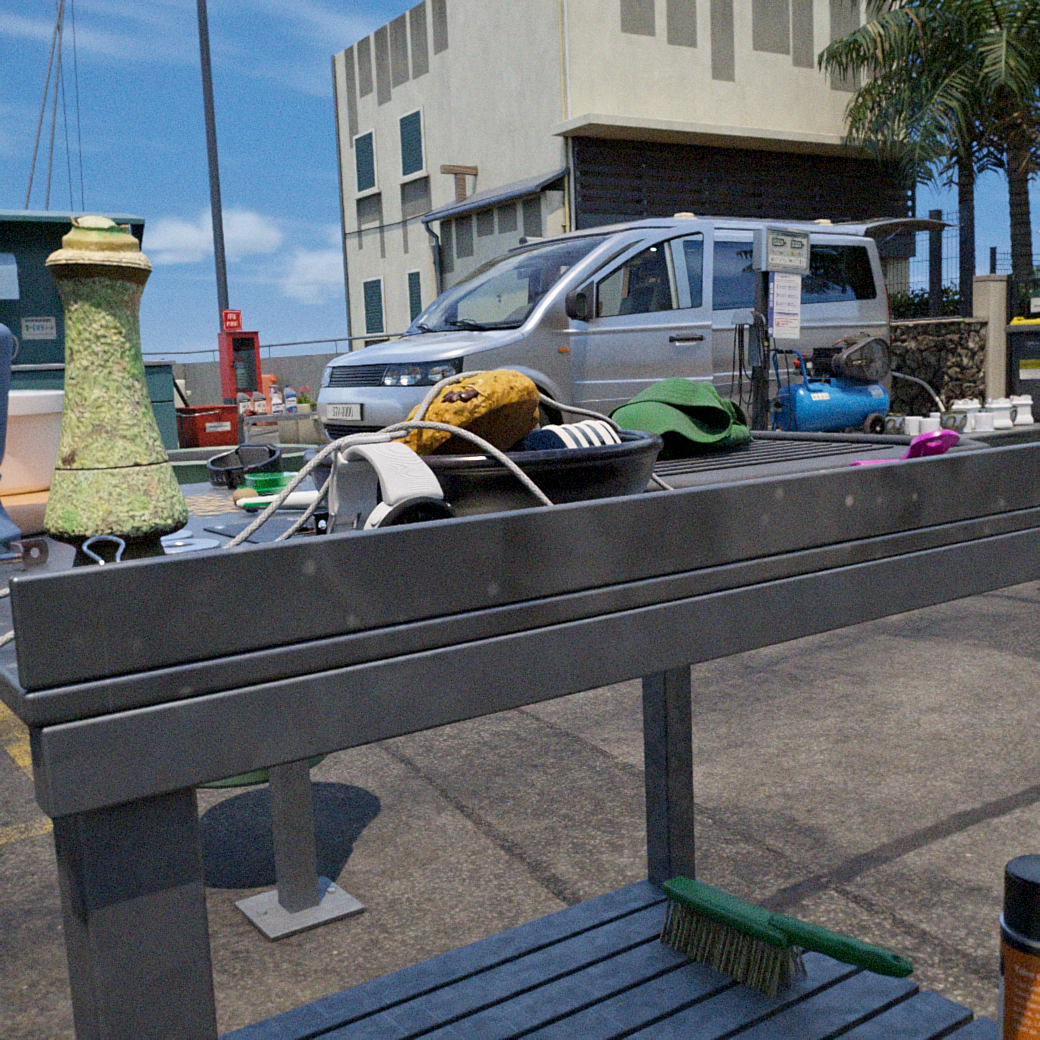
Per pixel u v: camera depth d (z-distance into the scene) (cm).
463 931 178.2
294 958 172.1
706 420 101.2
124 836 38.2
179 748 38.0
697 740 261.8
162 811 38.9
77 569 35.8
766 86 1957.7
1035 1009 86.1
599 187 1800.0
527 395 55.6
